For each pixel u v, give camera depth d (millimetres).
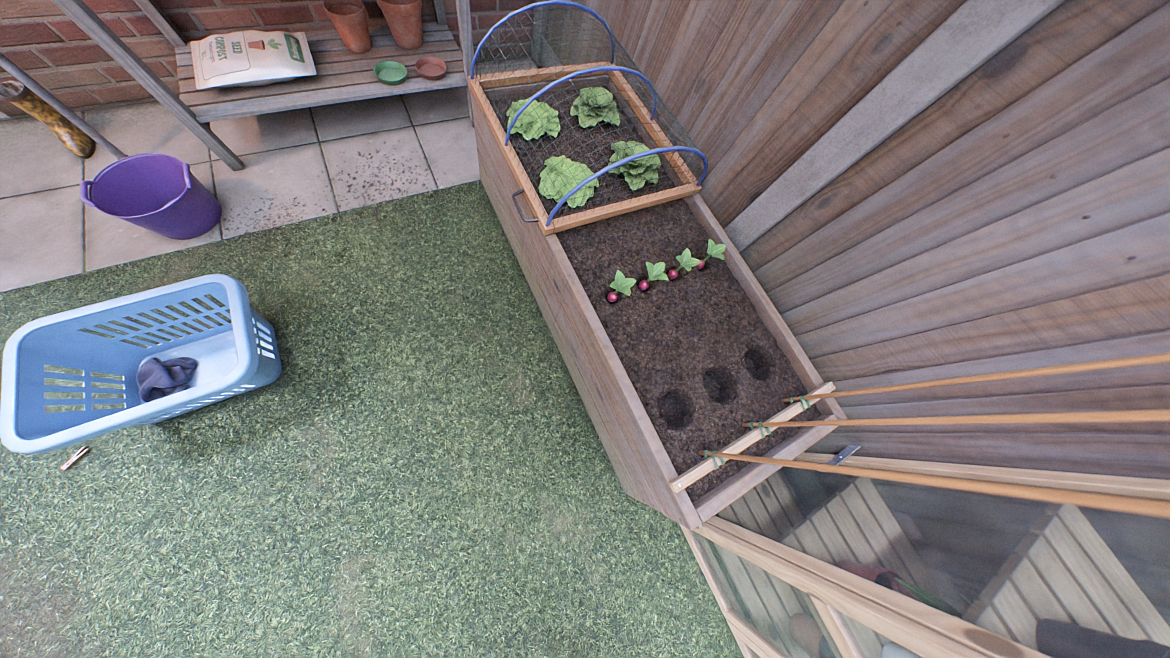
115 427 740
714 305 968
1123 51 396
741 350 928
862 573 666
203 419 965
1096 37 411
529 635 927
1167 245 416
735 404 859
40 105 1067
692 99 1022
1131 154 418
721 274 1015
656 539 1079
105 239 1094
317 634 844
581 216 900
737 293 993
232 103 1124
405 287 1232
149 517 863
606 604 988
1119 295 460
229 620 821
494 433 1107
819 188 767
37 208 1088
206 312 958
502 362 1199
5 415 697
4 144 1144
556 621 950
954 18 490
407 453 1038
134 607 796
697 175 1014
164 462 910
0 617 744
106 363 902
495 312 1262
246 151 1314
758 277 1044
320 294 1165
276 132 1372
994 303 585
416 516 982
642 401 822
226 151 1196
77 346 845
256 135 1350
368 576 908
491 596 944
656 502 844
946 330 657
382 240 1283
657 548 1070
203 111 1091
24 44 1045
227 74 1086
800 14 689
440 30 1465
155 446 921
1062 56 438
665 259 990
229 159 1224
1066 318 513
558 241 897
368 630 866
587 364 967
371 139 1447
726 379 916
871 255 737
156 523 861
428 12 1463
